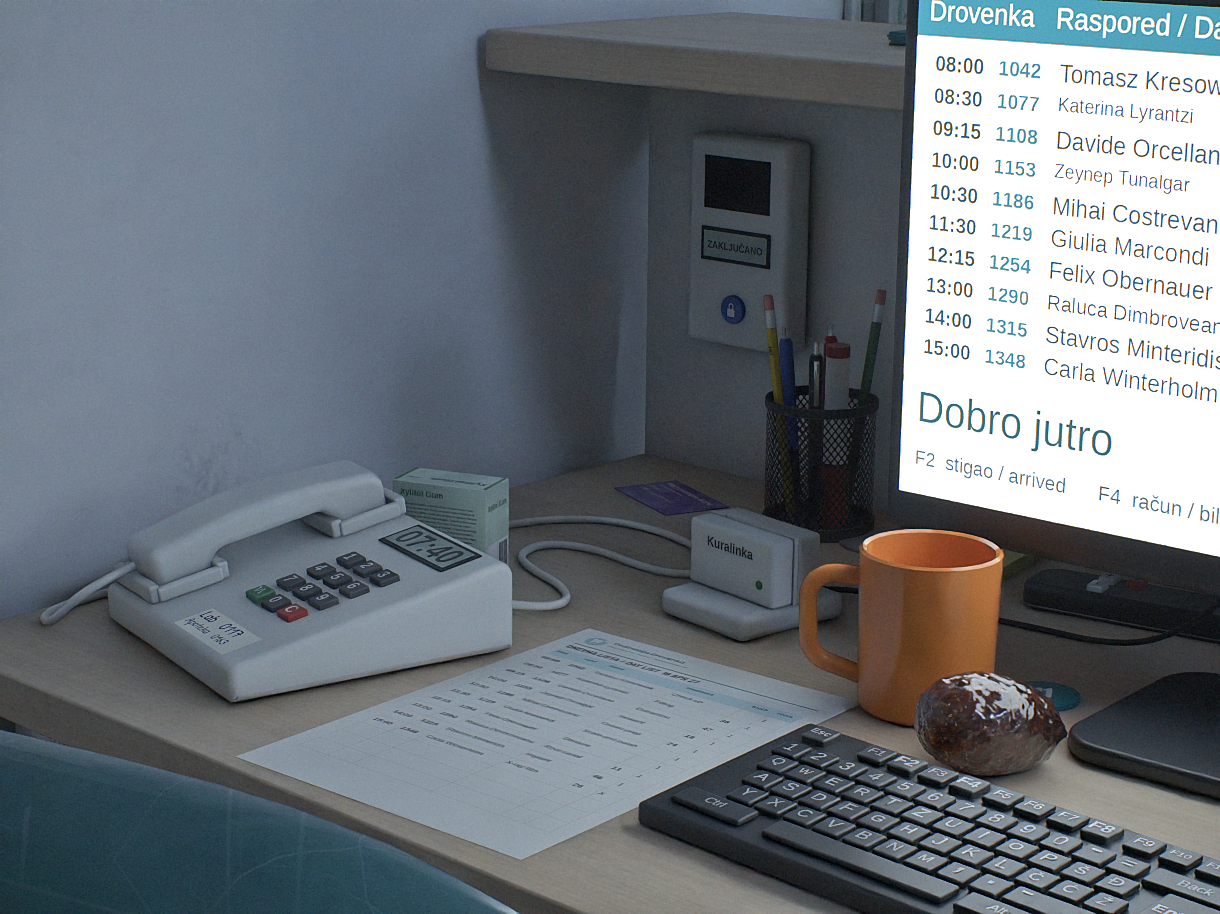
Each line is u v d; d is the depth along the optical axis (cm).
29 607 160.5
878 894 114.0
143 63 159.5
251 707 141.1
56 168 156.0
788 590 154.3
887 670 138.5
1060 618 158.7
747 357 190.5
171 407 166.1
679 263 193.7
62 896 32.4
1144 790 130.2
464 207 183.0
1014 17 135.9
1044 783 131.0
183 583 151.1
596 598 161.8
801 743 130.8
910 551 143.7
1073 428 138.3
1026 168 137.2
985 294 140.5
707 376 193.7
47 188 155.8
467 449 187.8
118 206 160.0
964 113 139.1
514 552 171.9
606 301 196.4
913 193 142.4
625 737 136.9
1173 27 129.9
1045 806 121.5
